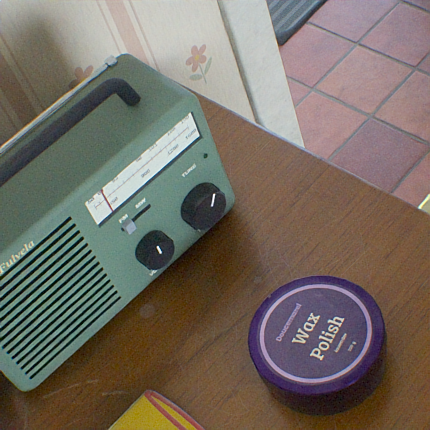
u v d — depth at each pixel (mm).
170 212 752
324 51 2102
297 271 765
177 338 755
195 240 794
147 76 721
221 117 886
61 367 765
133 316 778
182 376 733
